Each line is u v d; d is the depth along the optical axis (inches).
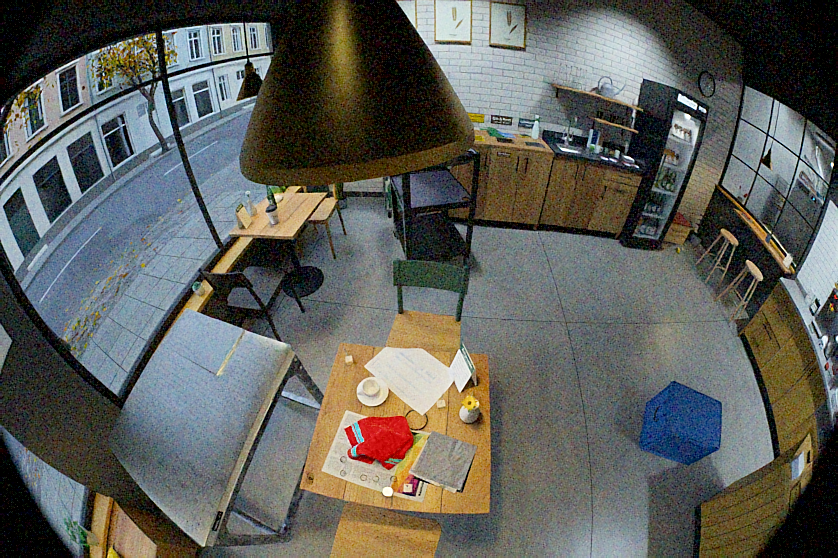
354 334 78.43
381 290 91.64
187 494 19.25
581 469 45.36
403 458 28.90
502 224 119.10
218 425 28.49
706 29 41.86
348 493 25.53
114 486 18.60
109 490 16.47
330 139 6.39
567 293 88.08
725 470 26.76
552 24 73.73
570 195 102.52
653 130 76.91
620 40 68.64
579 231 115.63
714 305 75.53
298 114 6.28
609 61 76.87
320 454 29.22
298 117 6.29
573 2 64.19
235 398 32.16
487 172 101.81
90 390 22.73
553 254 104.14
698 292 82.56
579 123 99.19
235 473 24.63
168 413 27.80
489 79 95.40
